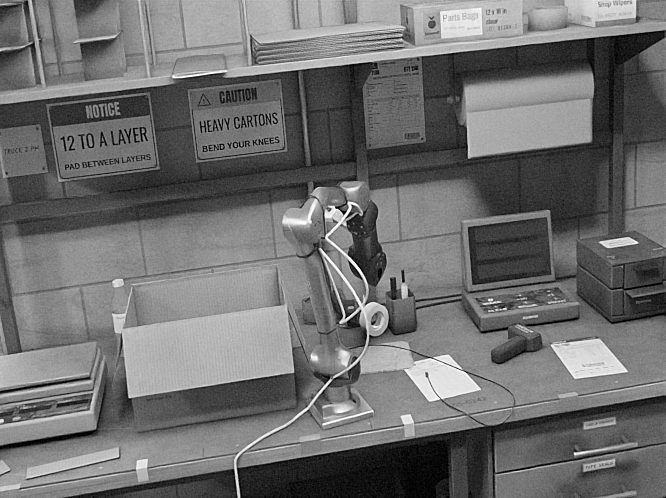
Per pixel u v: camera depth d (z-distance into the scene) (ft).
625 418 7.128
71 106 8.221
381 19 8.471
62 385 7.180
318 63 7.280
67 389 7.181
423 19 7.500
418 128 8.805
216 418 7.006
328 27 7.994
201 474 6.657
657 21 7.760
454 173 8.997
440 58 8.662
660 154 9.305
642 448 7.236
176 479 6.635
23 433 6.834
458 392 7.084
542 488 7.177
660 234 9.554
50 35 8.033
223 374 6.749
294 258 8.964
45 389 7.153
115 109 8.291
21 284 8.591
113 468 6.475
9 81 7.248
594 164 9.215
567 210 9.304
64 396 7.172
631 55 8.420
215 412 6.991
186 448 6.651
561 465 7.148
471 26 7.566
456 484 7.021
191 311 7.757
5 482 6.422
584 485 7.236
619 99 8.826
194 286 7.701
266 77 8.443
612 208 9.137
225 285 7.744
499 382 7.181
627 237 8.477
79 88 7.031
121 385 7.761
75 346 7.746
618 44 8.668
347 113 8.659
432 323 8.412
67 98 8.203
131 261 8.705
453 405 6.897
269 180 8.511
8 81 7.247
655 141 9.257
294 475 9.614
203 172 8.587
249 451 6.554
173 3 8.131
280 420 6.924
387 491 9.046
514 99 7.909
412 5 7.785
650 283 7.982
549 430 7.043
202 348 6.749
